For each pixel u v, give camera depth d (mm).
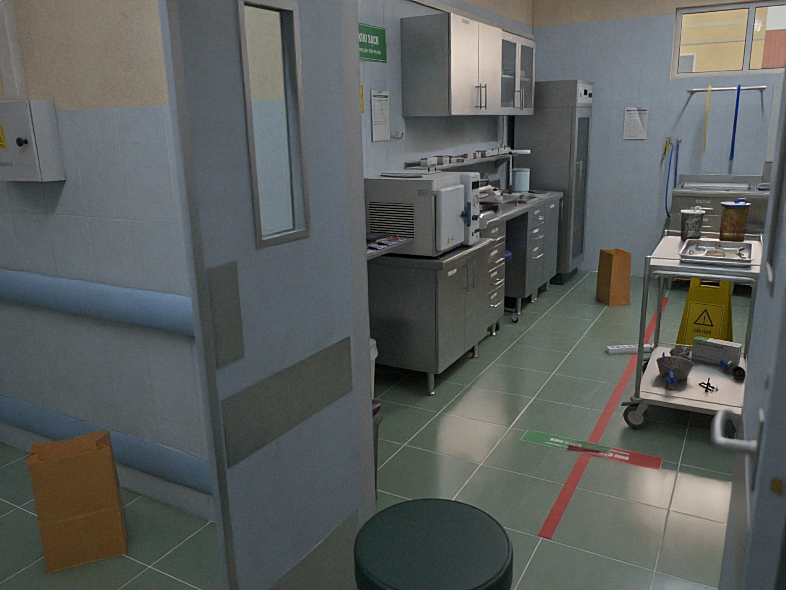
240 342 1527
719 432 1016
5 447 3168
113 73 2208
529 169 5562
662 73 5766
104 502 2284
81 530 2270
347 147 1879
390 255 3574
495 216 4240
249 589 1662
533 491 2682
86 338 2658
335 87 1734
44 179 2397
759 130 5506
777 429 902
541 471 2833
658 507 2550
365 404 2158
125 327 2511
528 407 3466
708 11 5552
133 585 2186
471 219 3658
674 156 5881
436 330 3498
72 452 2349
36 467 2167
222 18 1369
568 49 6108
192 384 2395
